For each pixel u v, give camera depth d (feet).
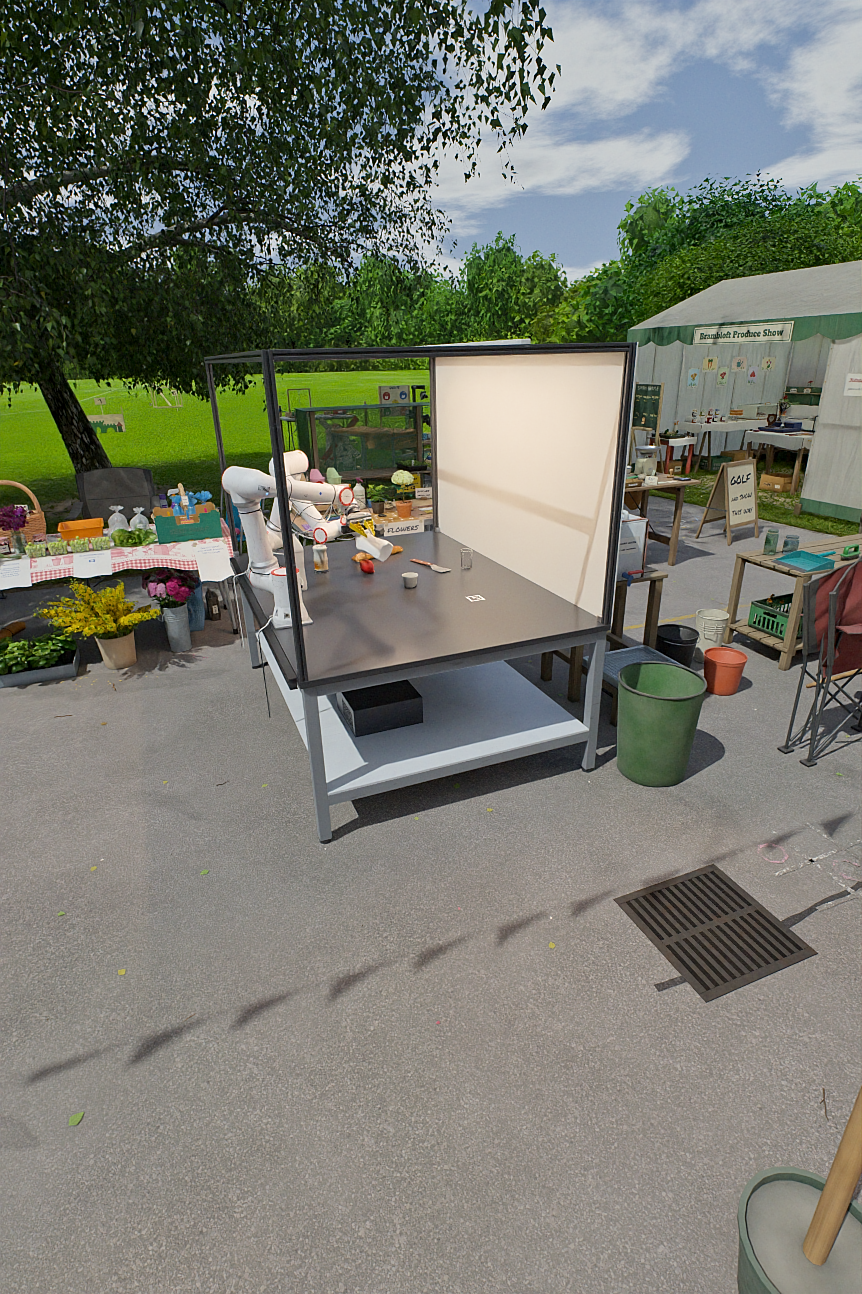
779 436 28.180
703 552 20.877
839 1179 3.768
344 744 9.481
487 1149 5.305
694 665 13.384
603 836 8.711
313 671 7.939
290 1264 4.660
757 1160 5.185
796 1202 4.383
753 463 21.731
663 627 13.237
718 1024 6.240
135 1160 5.295
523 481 10.594
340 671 7.921
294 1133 5.451
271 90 18.702
